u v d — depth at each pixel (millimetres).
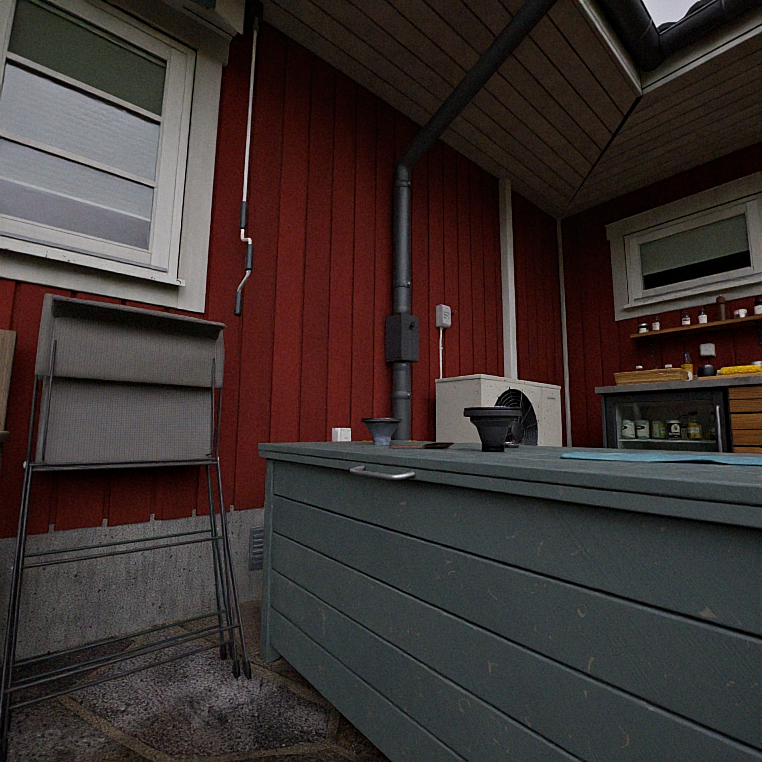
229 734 824
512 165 2699
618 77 1993
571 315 3262
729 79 1982
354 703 787
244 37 1666
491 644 565
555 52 1866
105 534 1228
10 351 1056
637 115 2238
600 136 2411
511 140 2462
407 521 714
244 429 1534
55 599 1136
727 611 373
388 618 732
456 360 2383
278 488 1110
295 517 1025
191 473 1399
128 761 745
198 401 1306
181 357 1240
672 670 402
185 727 840
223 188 1558
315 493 959
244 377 1551
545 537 517
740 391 1923
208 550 1417
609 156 2589
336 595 862
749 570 364
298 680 1010
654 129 2341
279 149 1735
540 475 502
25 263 1146
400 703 691
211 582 1414
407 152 2027
